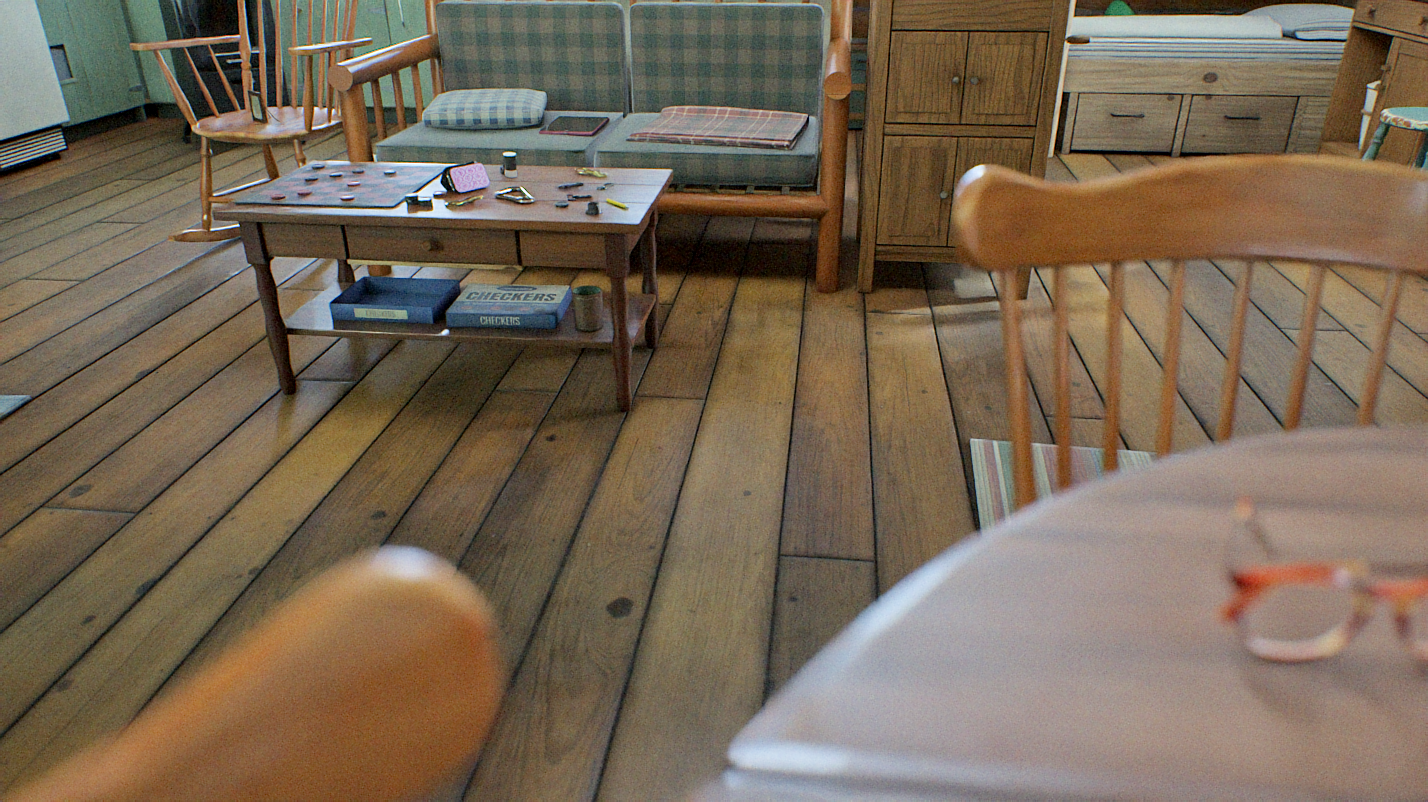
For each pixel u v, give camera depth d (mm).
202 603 1680
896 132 2780
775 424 2248
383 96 5206
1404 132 3737
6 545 1832
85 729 1424
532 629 1619
